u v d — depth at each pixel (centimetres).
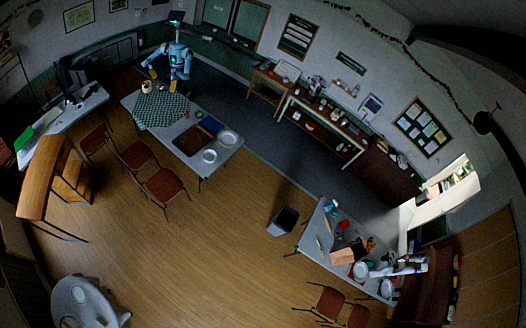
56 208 161.3
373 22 202.2
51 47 158.9
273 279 215.5
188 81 381.6
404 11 135.5
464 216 212.1
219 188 266.7
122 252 176.6
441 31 76.2
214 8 346.9
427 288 173.4
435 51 165.0
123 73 344.5
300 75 337.1
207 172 192.8
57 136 127.9
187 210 235.1
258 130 353.8
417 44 179.6
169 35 434.7
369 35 220.8
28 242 108.9
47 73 184.0
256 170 302.3
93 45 255.3
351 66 273.6
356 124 338.8
